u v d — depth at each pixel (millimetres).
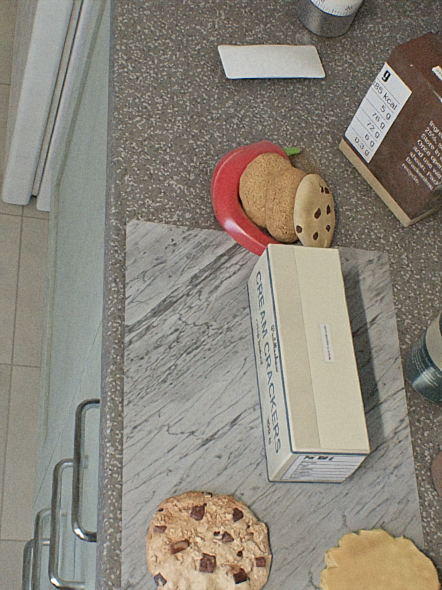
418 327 1076
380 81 1073
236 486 939
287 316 952
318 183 1059
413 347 1027
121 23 1172
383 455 992
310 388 923
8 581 1765
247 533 903
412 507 973
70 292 1584
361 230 1117
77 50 1733
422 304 1091
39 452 1671
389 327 1063
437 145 1048
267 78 1187
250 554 893
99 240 1356
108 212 1065
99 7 1567
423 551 955
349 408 922
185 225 1064
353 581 906
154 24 1183
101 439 955
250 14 1229
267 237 1055
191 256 1044
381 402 1019
